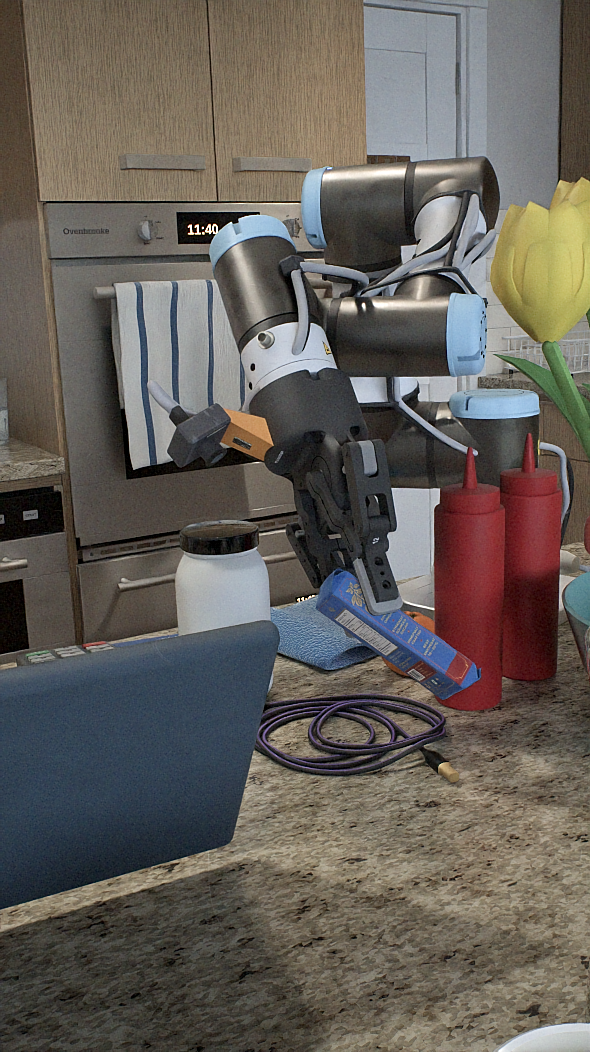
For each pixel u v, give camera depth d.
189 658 0.491
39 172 2.041
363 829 0.660
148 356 2.134
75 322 2.128
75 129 2.061
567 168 3.460
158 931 0.565
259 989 0.515
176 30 2.126
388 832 0.656
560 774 0.722
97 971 0.533
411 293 0.803
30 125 2.037
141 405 2.151
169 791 0.555
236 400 2.261
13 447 2.316
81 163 2.078
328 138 2.344
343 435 0.684
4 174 2.232
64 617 2.232
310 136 2.321
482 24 3.233
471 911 0.571
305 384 0.694
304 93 2.294
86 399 2.169
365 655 0.955
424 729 0.802
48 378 2.174
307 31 2.271
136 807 0.552
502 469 1.017
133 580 2.297
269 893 0.595
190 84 2.161
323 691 0.883
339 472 0.673
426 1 3.122
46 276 2.105
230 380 2.242
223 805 0.586
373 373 0.815
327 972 0.526
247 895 0.594
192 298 2.172
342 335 0.799
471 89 3.256
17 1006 0.510
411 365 0.797
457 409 1.028
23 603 2.192
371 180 0.944
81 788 0.521
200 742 0.538
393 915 0.570
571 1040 0.346
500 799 0.691
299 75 2.281
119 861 0.579
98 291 2.076
